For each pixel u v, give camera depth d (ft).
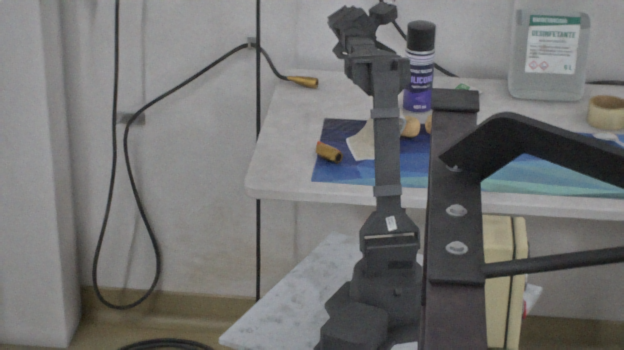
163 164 10.628
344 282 7.546
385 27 9.907
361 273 7.116
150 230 10.813
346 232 10.737
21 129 10.033
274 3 9.912
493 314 4.800
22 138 10.067
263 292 11.079
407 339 6.965
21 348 10.896
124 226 10.928
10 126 10.031
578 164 3.753
